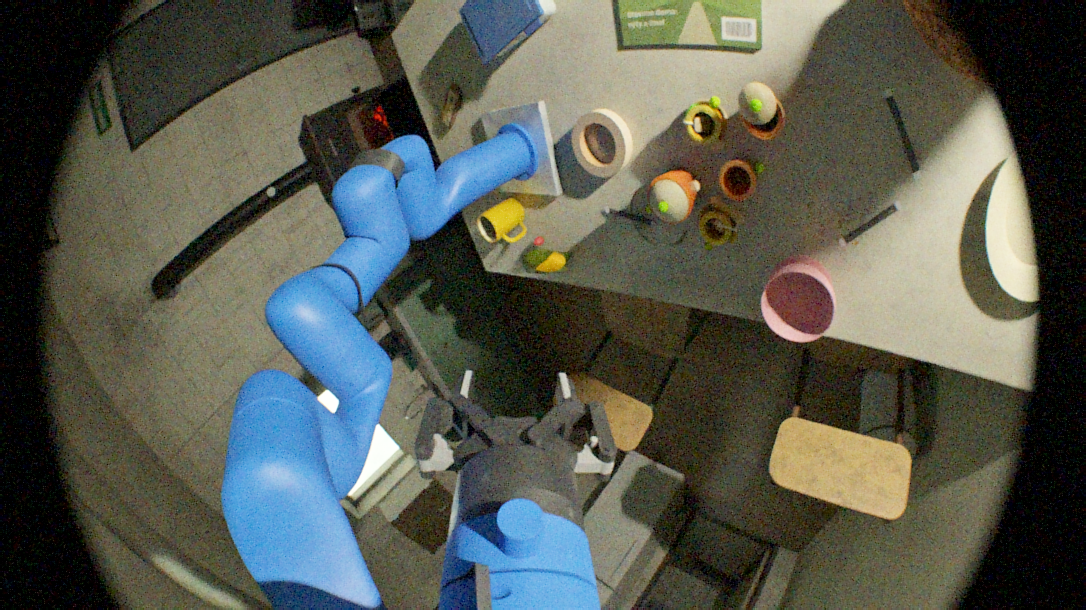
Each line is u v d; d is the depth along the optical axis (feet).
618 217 2.009
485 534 0.396
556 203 2.318
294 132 5.788
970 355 0.650
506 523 0.359
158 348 4.148
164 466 4.106
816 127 0.920
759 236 1.406
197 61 3.455
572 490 0.523
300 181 5.463
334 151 5.122
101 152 2.216
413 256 7.480
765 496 5.883
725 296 1.756
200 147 4.210
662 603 12.354
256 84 4.753
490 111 2.113
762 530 6.629
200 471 4.956
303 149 6.060
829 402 3.690
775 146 1.106
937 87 0.411
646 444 8.372
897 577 1.365
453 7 1.739
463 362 8.445
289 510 0.462
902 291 0.910
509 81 1.901
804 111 0.922
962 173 0.468
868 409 2.564
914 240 0.776
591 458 0.675
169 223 4.037
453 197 1.771
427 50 2.172
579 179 2.042
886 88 0.596
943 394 1.698
